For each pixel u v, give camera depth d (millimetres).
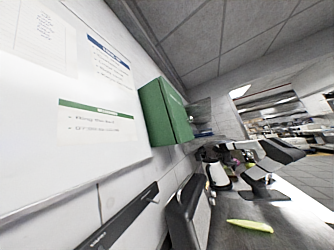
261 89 3226
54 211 112
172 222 211
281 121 6588
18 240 90
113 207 166
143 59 513
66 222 117
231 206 328
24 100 111
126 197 191
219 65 1243
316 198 1042
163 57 988
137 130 264
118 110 228
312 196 1076
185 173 501
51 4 173
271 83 2867
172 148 462
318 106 2421
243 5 671
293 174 1566
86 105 168
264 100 4218
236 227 256
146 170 264
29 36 133
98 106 188
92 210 141
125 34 424
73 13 208
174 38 818
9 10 124
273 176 562
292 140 2465
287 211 278
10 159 92
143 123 299
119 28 395
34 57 130
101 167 157
